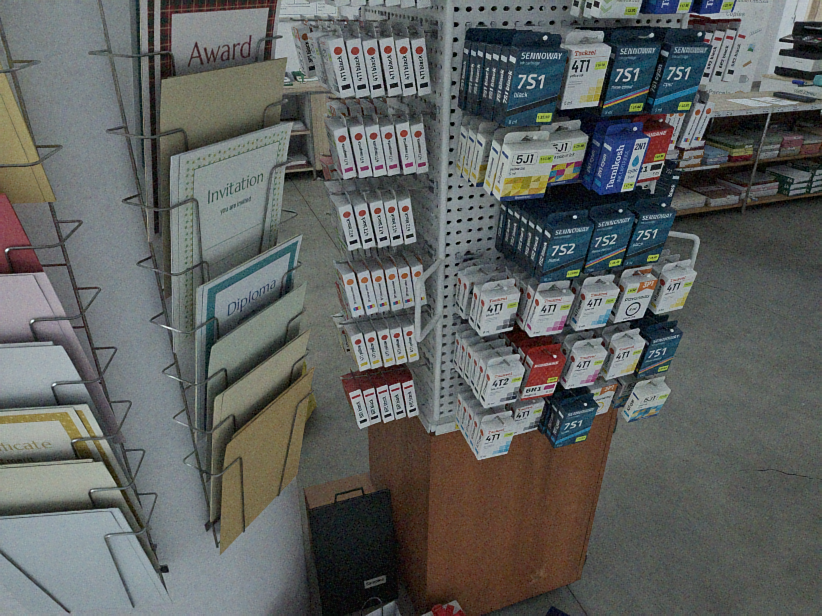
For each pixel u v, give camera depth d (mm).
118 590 1120
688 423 2781
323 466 2530
